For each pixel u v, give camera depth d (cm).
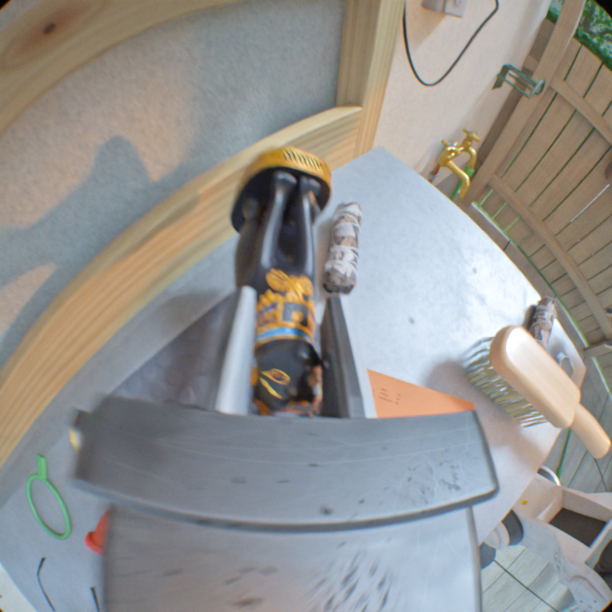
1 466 19.2
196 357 26.3
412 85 36.1
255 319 12.5
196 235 26.5
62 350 21.6
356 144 32.9
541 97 58.3
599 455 15.3
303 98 26.9
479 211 134.7
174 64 14.5
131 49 10.8
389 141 48.4
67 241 19.7
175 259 26.8
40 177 13.1
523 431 23.6
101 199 19.9
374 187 33.7
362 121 29.3
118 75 12.0
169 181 24.6
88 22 5.2
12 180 10.9
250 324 10.6
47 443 22.2
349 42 20.0
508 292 29.2
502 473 22.2
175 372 25.7
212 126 22.8
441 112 51.2
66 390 24.8
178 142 21.6
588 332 103.3
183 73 15.8
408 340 27.3
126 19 6.8
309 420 5.5
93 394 24.9
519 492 21.0
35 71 5.2
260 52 18.2
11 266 15.3
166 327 27.6
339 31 19.8
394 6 14.1
